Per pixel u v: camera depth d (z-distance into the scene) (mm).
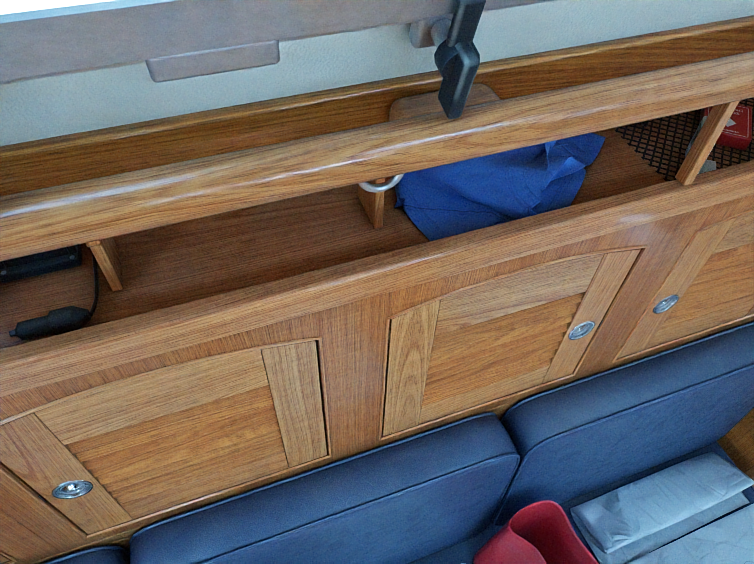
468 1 265
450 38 284
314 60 312
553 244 681
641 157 815
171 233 697
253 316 585
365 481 920
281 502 896
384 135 313
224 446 794
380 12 263
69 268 657
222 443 779
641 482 1346
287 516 882
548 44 365
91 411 621
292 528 874
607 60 385
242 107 321
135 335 546
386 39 316
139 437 700
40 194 273
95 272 648
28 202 270
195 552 846
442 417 971
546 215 663
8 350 528
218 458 812
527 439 998
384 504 913
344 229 708
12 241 272
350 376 759
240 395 710
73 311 586
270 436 813
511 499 1151
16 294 631
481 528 1232
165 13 228
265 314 590
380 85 341
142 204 284
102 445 688
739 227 833
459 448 960
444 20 298
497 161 746
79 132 303
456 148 328
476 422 994
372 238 699
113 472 742
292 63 309
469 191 721
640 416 1046
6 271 636
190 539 857
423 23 299
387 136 313
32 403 577
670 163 807
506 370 925
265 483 919
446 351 815
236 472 854
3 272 634
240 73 303
